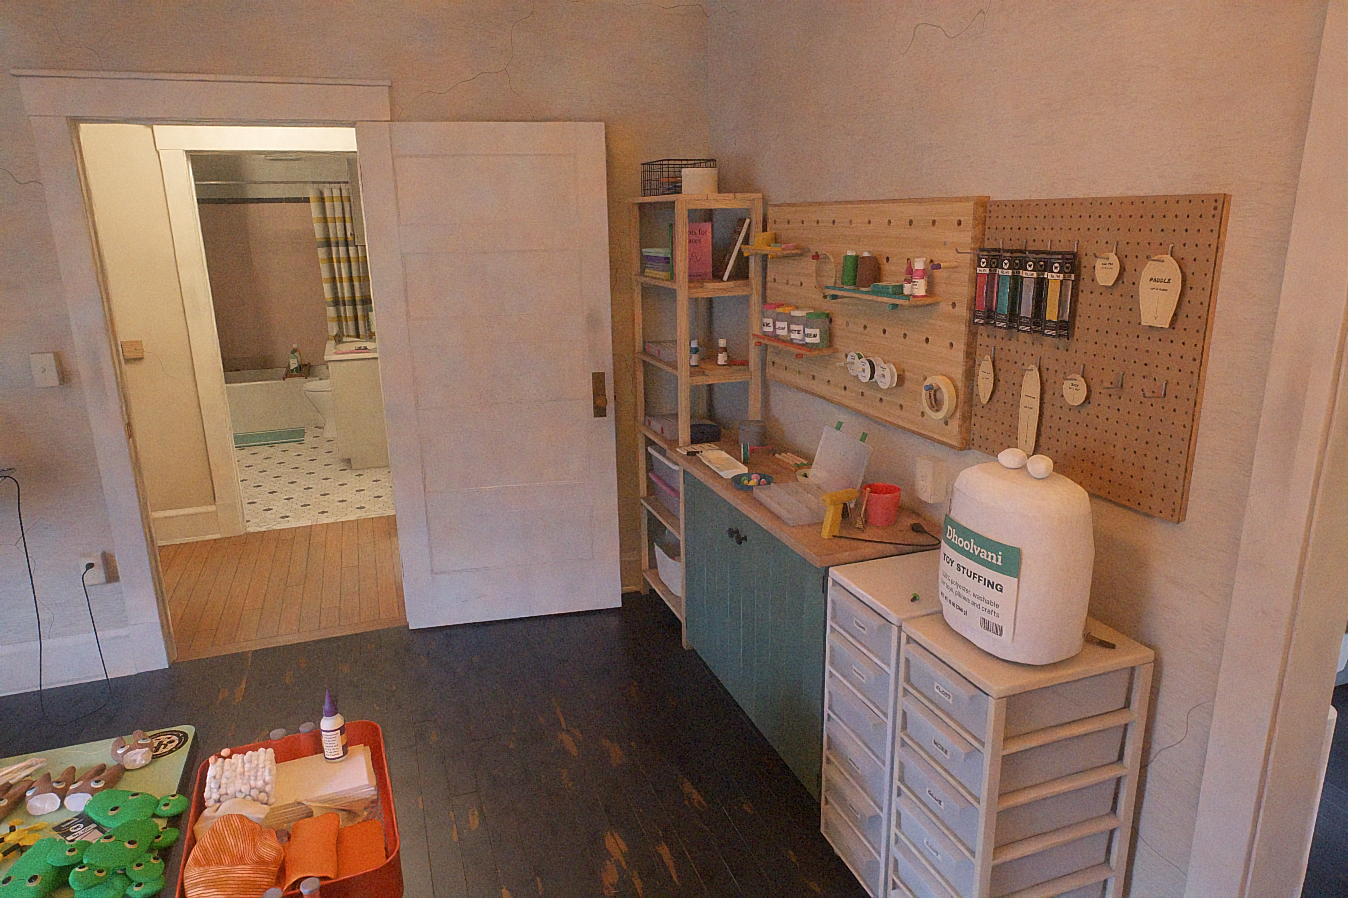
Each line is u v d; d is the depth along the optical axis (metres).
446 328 3.374
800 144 2.919
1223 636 1.618
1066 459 1.910
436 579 3.618
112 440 3.152
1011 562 1.608
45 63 2.844
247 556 4.512
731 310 3.605
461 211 3.289
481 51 3.272
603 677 3.262
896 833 1.986
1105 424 1.799
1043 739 1.677
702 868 2.303
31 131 2.874
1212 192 1.548
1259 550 1.515
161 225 4.362
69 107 2.876
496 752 2.819
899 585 2.046
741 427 3.162
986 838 1.687
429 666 3.368
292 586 4.131
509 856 2.360
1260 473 1.499
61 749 1.617
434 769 2.738
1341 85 1.316
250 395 7.132
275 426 7.253
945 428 2.277
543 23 3.322
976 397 2.172
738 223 3.270
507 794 2.613
